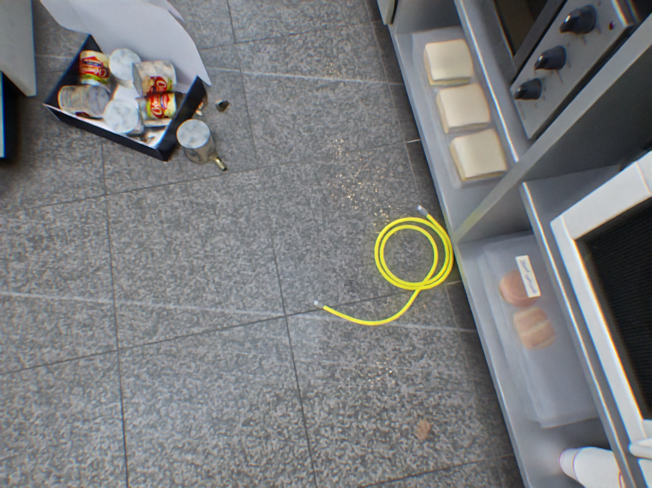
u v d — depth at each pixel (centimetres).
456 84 120.0
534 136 76.1
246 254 121.2
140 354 113.8
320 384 112.2
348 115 133.1
